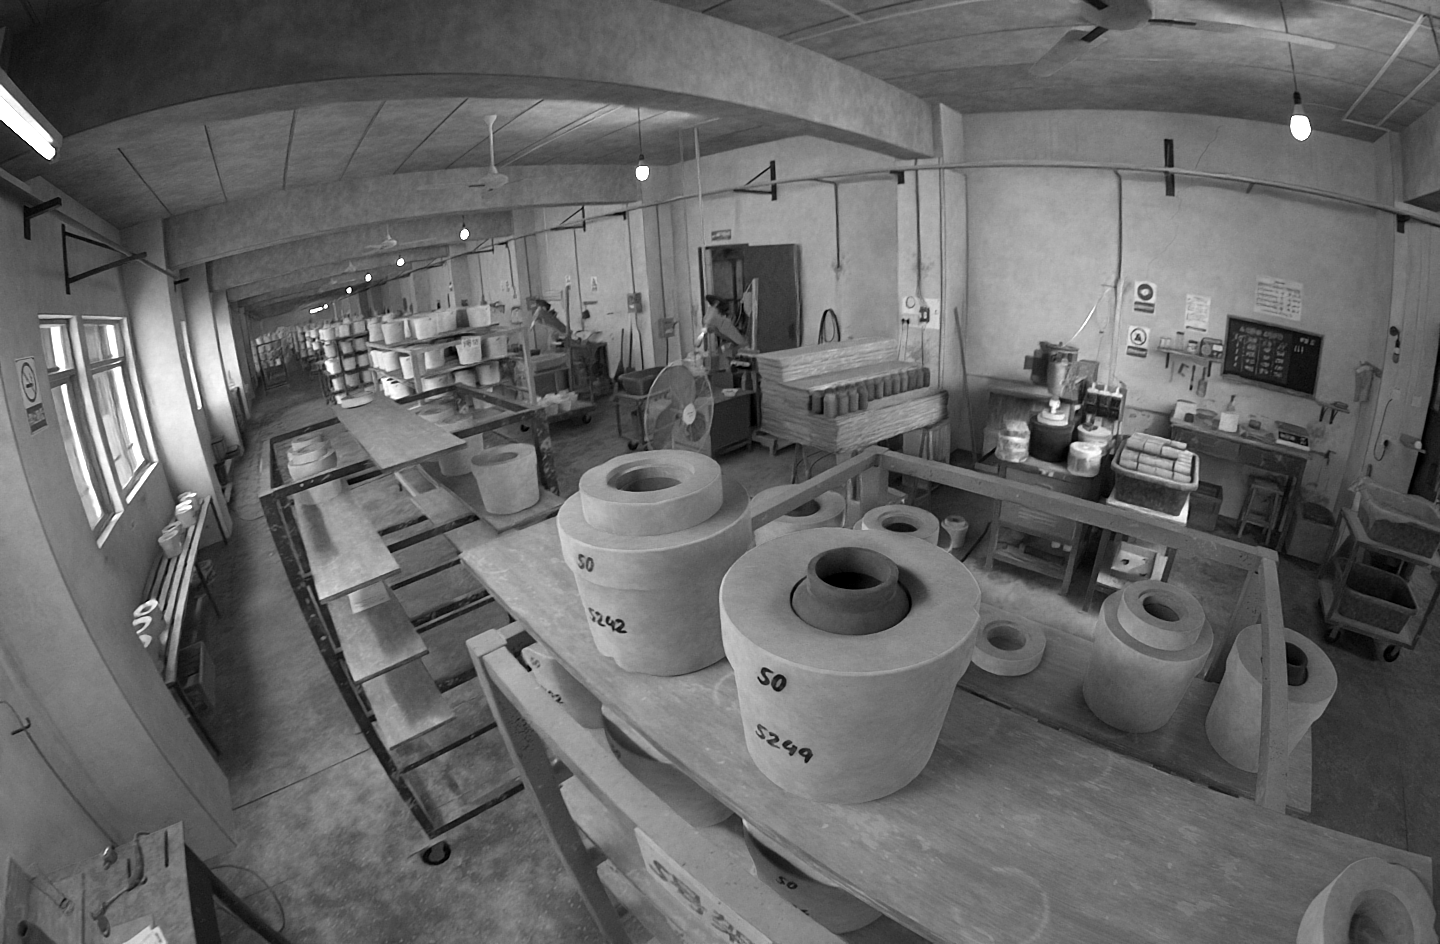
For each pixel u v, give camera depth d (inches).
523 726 24.78
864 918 17.18
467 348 142.98
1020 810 13.17
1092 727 25.80
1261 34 29.51
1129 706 24.29
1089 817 12.29
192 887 27.78
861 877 12.09
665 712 18.57
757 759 15.77
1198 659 21.73
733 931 12.37
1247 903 7.68
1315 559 106.96
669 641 19.55
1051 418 114.13
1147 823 11.44
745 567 16.47
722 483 22.48
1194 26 34.85
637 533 18.66
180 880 26.27
